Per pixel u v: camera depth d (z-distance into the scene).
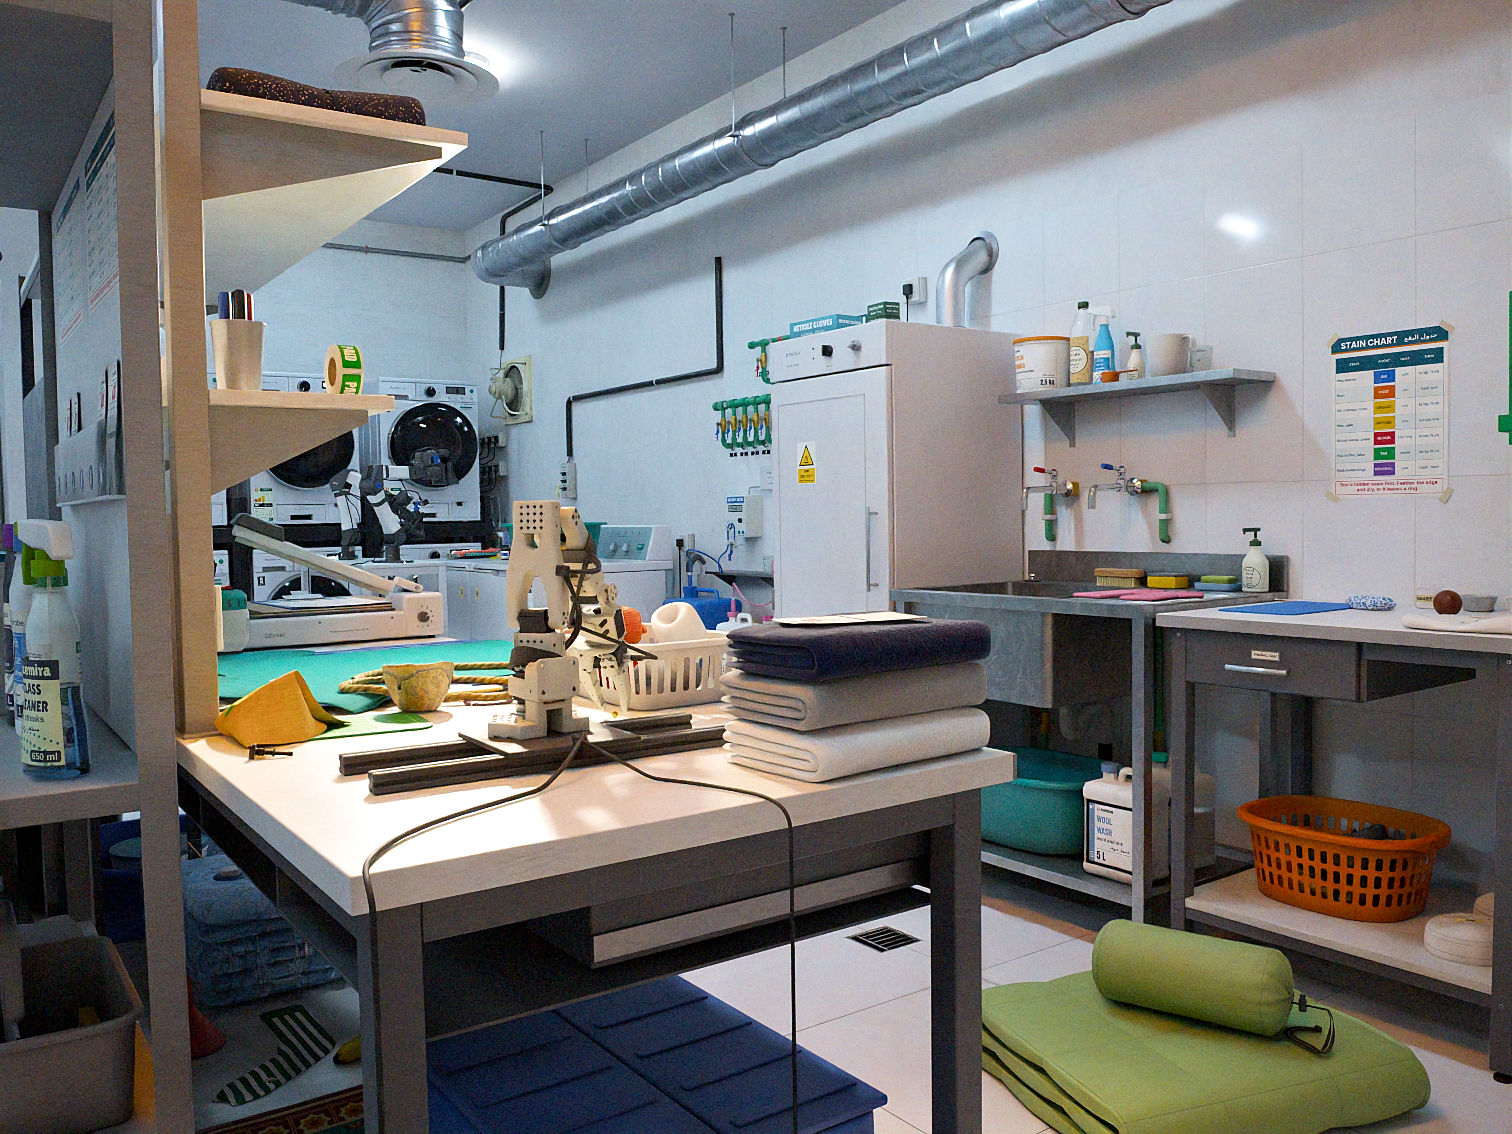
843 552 3.850
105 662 1.501
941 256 4.296
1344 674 2.533
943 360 3.789
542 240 5.961
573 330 6.663
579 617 1.342
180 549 1.425
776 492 4.131
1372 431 3.054
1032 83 3.930
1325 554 3.172
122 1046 1.257
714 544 5.590
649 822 1.012
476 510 7.248
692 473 5.720
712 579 5.615
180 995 1.216
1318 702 3.204
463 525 7.194
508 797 1.084
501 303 7.381
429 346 7.758
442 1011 1.019
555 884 0.986
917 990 2.836
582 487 6.648
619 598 5.227
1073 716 3.892
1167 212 3.525
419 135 1.580
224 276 2.442
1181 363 3.385
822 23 4.598
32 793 1.145
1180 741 2.875
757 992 2.842
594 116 5.637
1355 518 3.101
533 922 1.170
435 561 5.406
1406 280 2.968
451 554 5.979
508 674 1.853
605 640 1.468
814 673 1.140
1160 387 3.396
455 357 7.862
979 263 4.056
